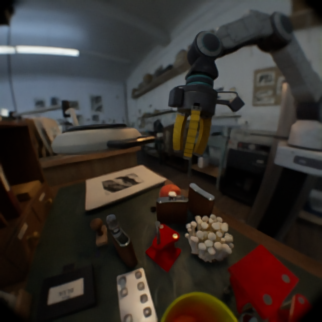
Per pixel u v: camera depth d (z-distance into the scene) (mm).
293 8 493
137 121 5130
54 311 84
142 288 149
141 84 3604
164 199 286
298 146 291
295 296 66
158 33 2129
